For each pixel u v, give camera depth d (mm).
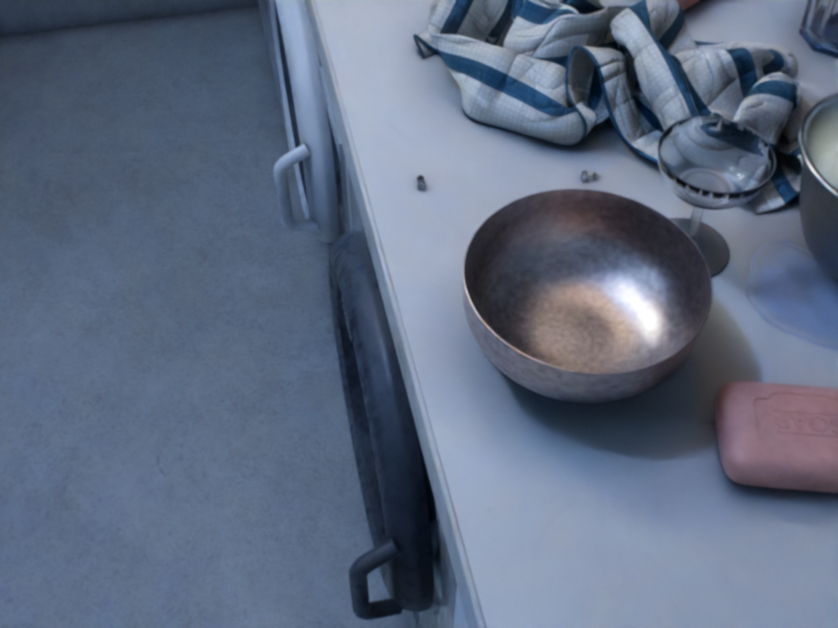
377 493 1251
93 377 1690
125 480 1560
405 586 986
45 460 1582
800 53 783
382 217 656
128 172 2030
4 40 2325
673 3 711
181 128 2123
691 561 498
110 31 2354
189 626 1407
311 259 1877
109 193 1989
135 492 1547
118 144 2087
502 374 573
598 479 528
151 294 1815
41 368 1702
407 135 711
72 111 2156
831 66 772
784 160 697
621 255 601
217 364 1712
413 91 745
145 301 1803
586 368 567
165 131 2116
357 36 790
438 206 664
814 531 510
